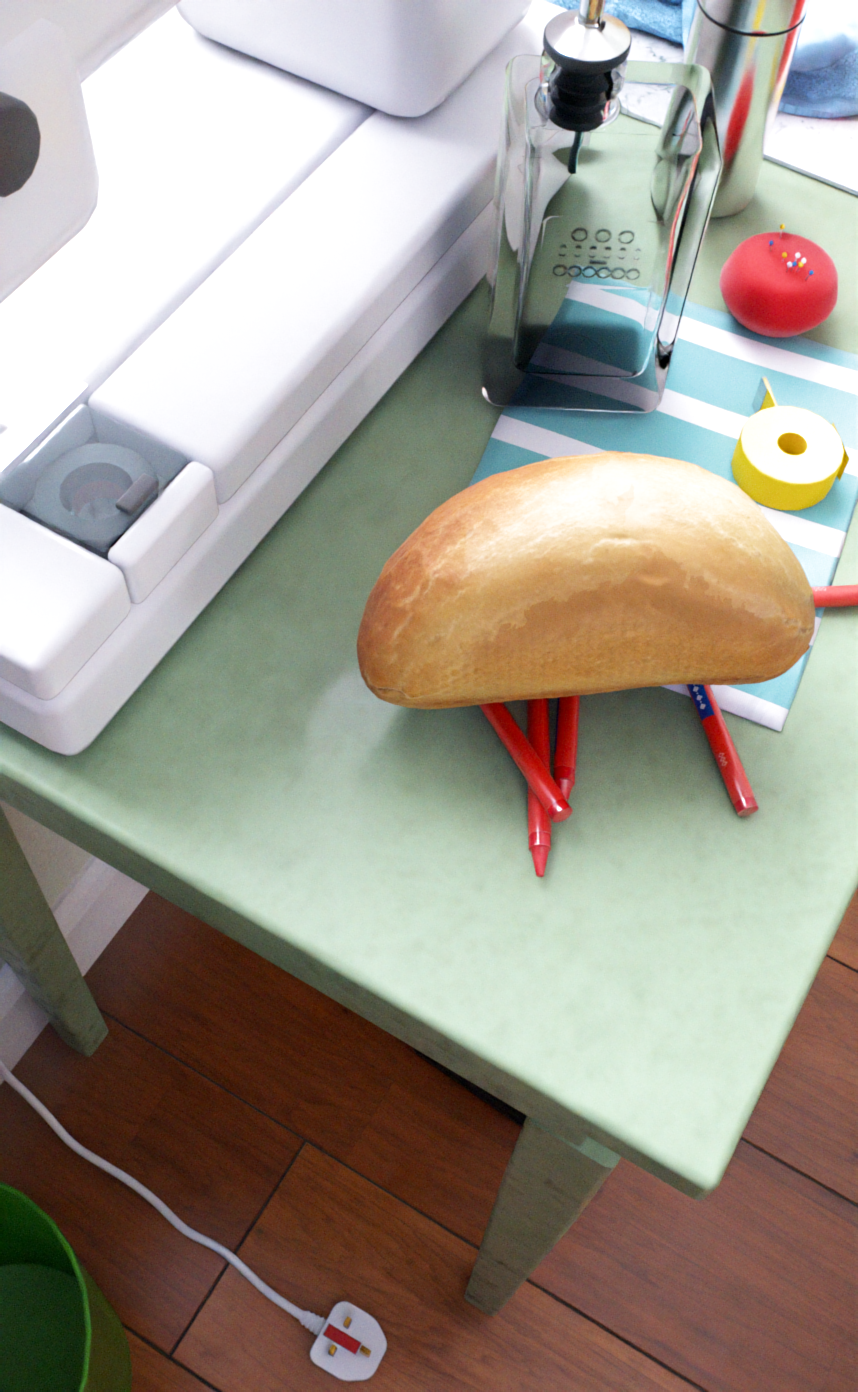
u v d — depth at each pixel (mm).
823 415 575
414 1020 442
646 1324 1077
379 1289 1080
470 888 461
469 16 517
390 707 495
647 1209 1121
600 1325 1076
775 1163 1144
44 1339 1049
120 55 560
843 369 590
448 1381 1049
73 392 465
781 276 575
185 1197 1109
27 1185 1108
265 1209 1107
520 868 465
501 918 456
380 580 436
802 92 675
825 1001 1218
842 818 481
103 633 437
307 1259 1089
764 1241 1112
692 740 494
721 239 631
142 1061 1164
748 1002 445
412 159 535
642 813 478
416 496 545
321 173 528
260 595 518
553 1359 1061
